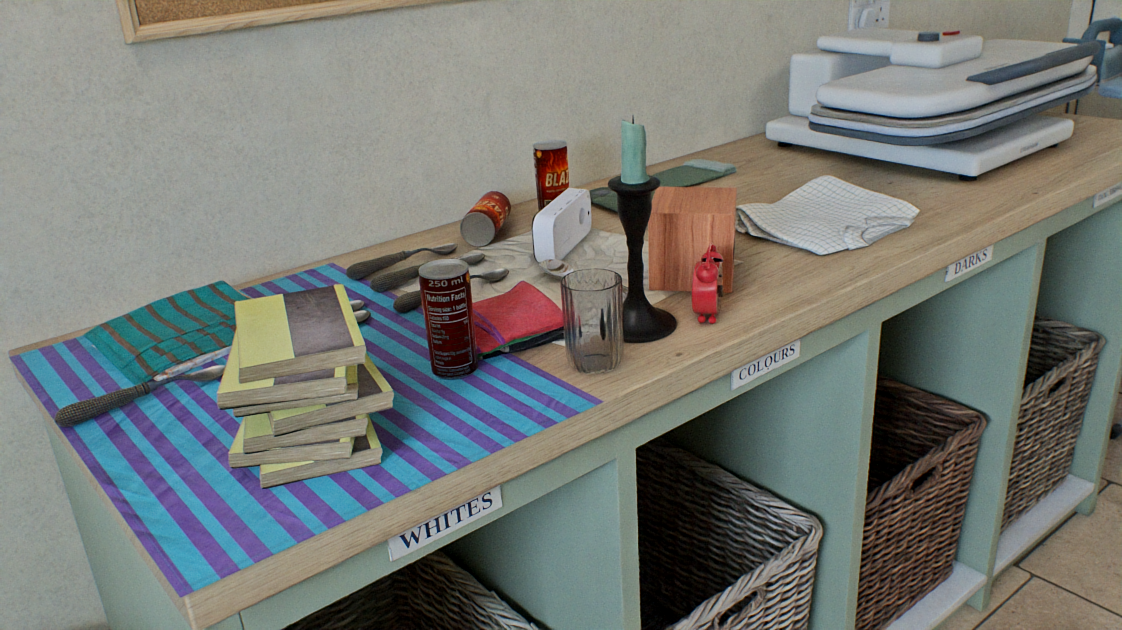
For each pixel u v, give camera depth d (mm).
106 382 1089
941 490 1712
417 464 890
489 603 1360
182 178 1272
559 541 1223
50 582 1315
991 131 1687
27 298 1194
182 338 1138
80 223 1208
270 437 855
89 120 1181
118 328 1161
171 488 878
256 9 1259
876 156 1696
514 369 1057
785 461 1539
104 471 912
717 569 1700
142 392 1028
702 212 1185
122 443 959
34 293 1197
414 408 989
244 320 921
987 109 1530
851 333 1305
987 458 1797
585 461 1036
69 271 1216
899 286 1291
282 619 842
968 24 2381
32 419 1239
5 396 1210
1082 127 1872
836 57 1798
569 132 1669
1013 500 1970
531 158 1633
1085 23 2680
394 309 1234
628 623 1170
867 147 1703
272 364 832
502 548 1356
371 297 1277
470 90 1517
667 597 1833
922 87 1530
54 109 1153
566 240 1376
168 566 772
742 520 1666
